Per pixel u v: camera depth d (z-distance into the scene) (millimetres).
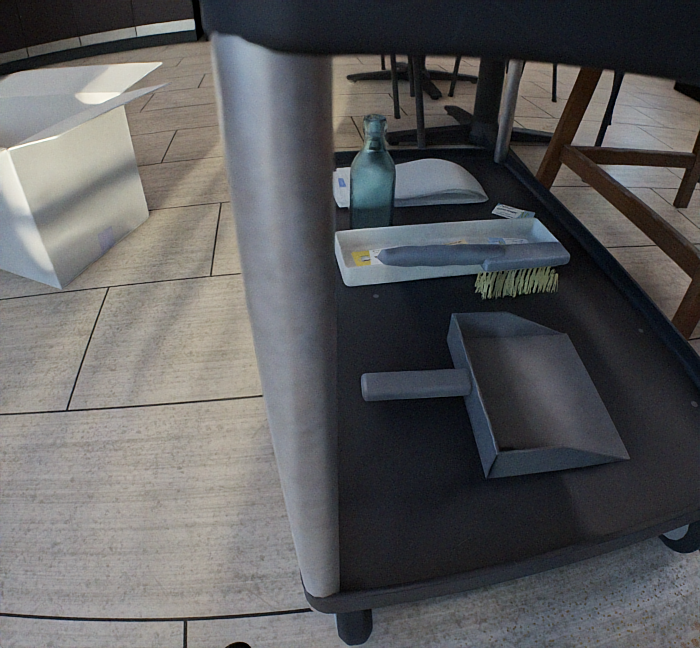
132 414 607
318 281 117
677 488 356
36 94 893
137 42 2895
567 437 402
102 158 826
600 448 392
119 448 565
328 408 154
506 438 404
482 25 76
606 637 386
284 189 97
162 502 512
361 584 313
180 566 455
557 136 890
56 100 883
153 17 2746
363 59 2294
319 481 179
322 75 86
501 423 417
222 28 76
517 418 420
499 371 465
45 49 2714
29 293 809
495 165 863
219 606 425
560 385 449
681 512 317
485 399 438
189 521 496
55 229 765
